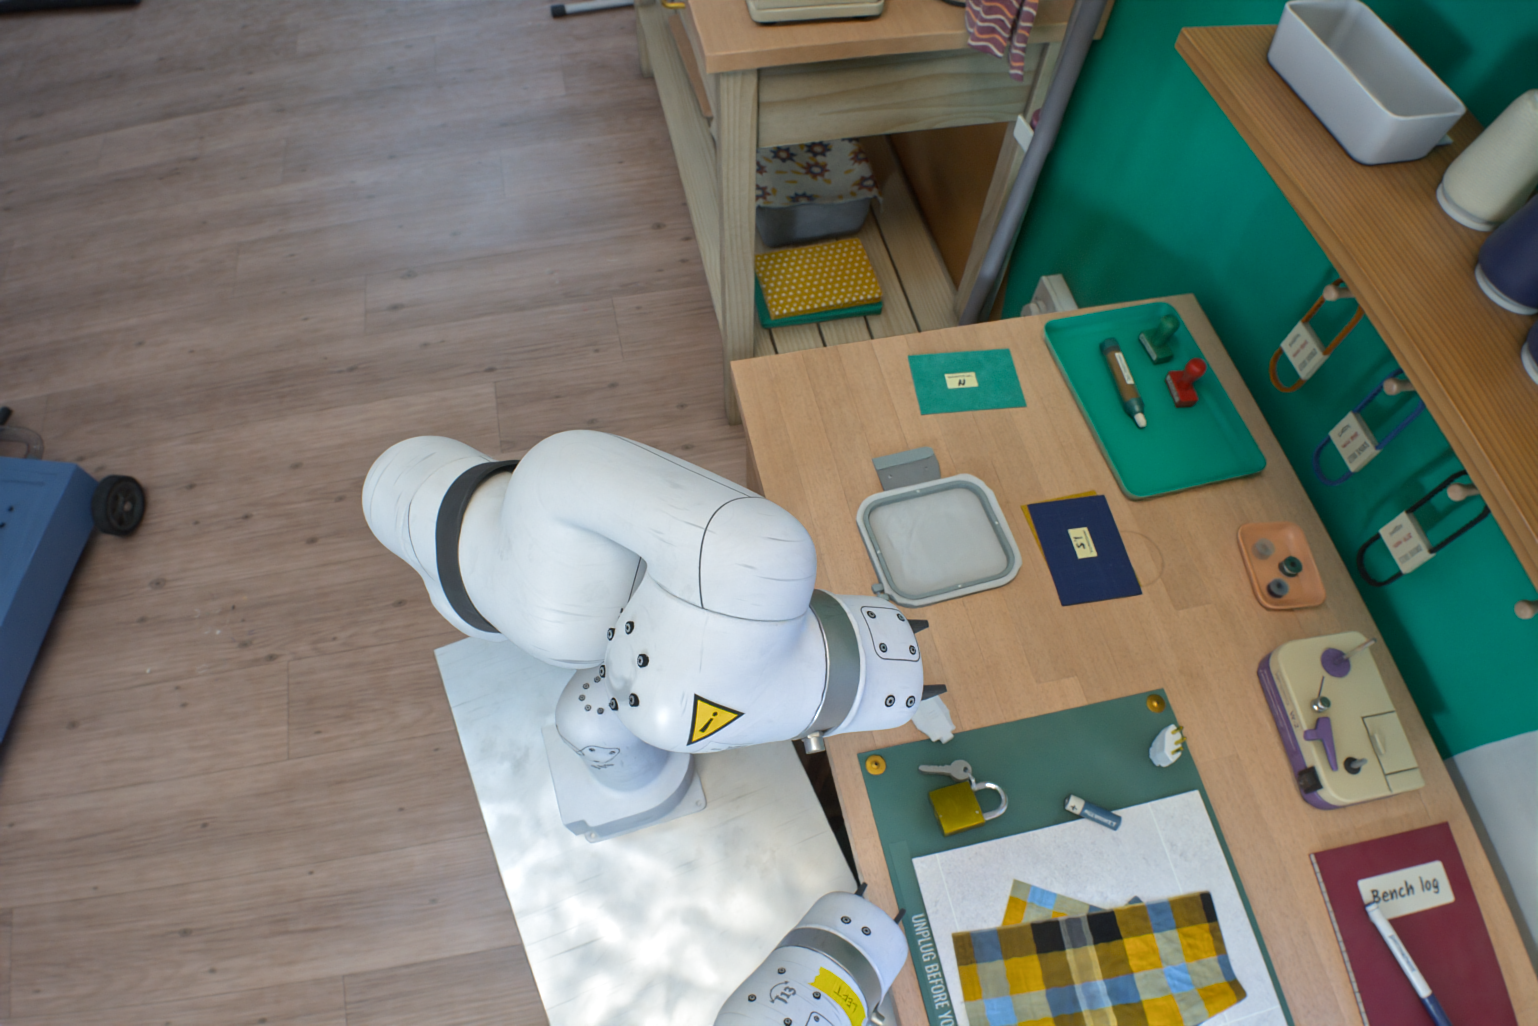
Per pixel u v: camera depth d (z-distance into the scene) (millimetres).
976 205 1756
